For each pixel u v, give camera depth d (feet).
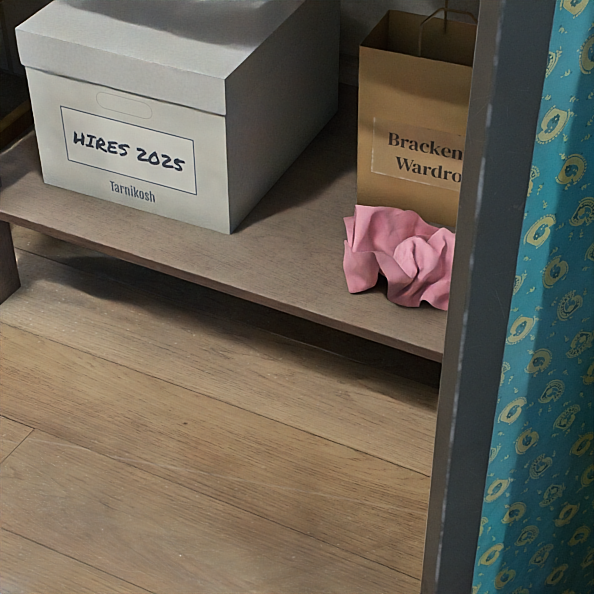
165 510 5.508
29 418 5.961
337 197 6.235
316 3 6.148
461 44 5.857
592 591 4.248
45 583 5.209
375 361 6.264
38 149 6.584
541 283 3.099
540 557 3.913
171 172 5.911
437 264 5.472
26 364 6.259
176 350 6.334
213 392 6.092
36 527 5.438
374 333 5.439
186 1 6.010
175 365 6.246
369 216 5.673
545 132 2.784
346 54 7.175
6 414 5.983
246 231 6.013
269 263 5.815
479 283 2.925
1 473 5.685
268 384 6.135
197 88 5.527
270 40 5.766
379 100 5.758
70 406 6.023
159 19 5.866
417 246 5.557
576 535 3.960
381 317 5.507
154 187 6.018
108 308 6.597
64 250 6.995
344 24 7.060
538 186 2.878
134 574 5.238
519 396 3.334
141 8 5.952
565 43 2.656
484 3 2.507
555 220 2.985
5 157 6.523
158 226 6.047
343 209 6.154
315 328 6.465
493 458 3.439
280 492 5.589
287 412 5.982
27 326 6.485
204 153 5.751
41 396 6.078
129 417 5.962
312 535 5.397
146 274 6.823
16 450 5.795
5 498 5.568
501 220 2.837
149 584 5.197
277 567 5.262
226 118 5.591
